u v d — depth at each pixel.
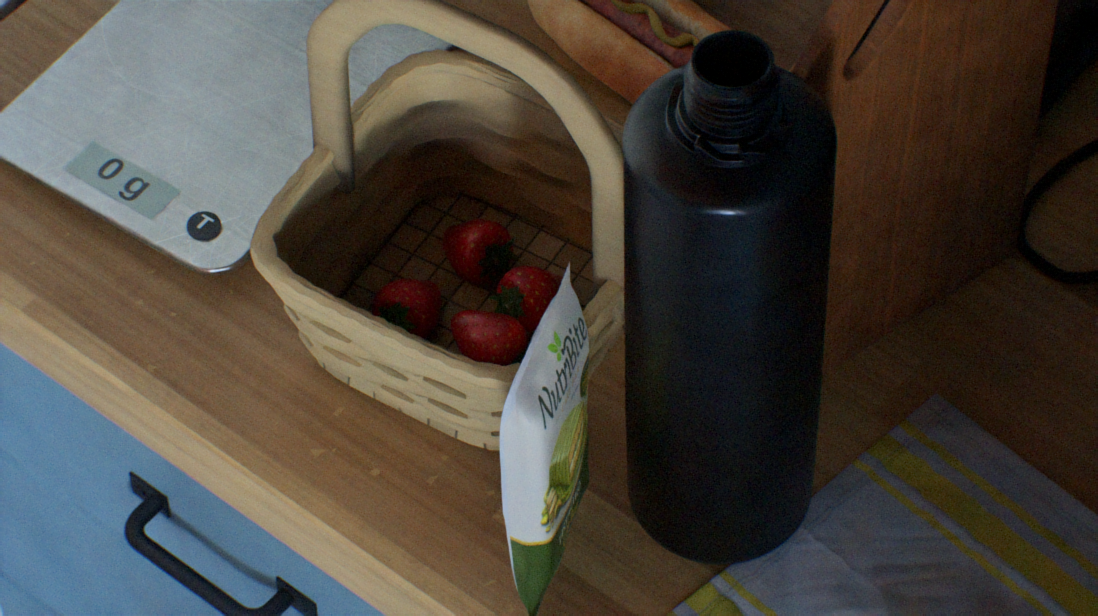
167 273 1.694
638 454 1.534
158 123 1.735
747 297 1.408
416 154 1.695
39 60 1.788
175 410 1.640
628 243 1.431
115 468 1.794
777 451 1.503
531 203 1.696
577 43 1.749
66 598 1.984
